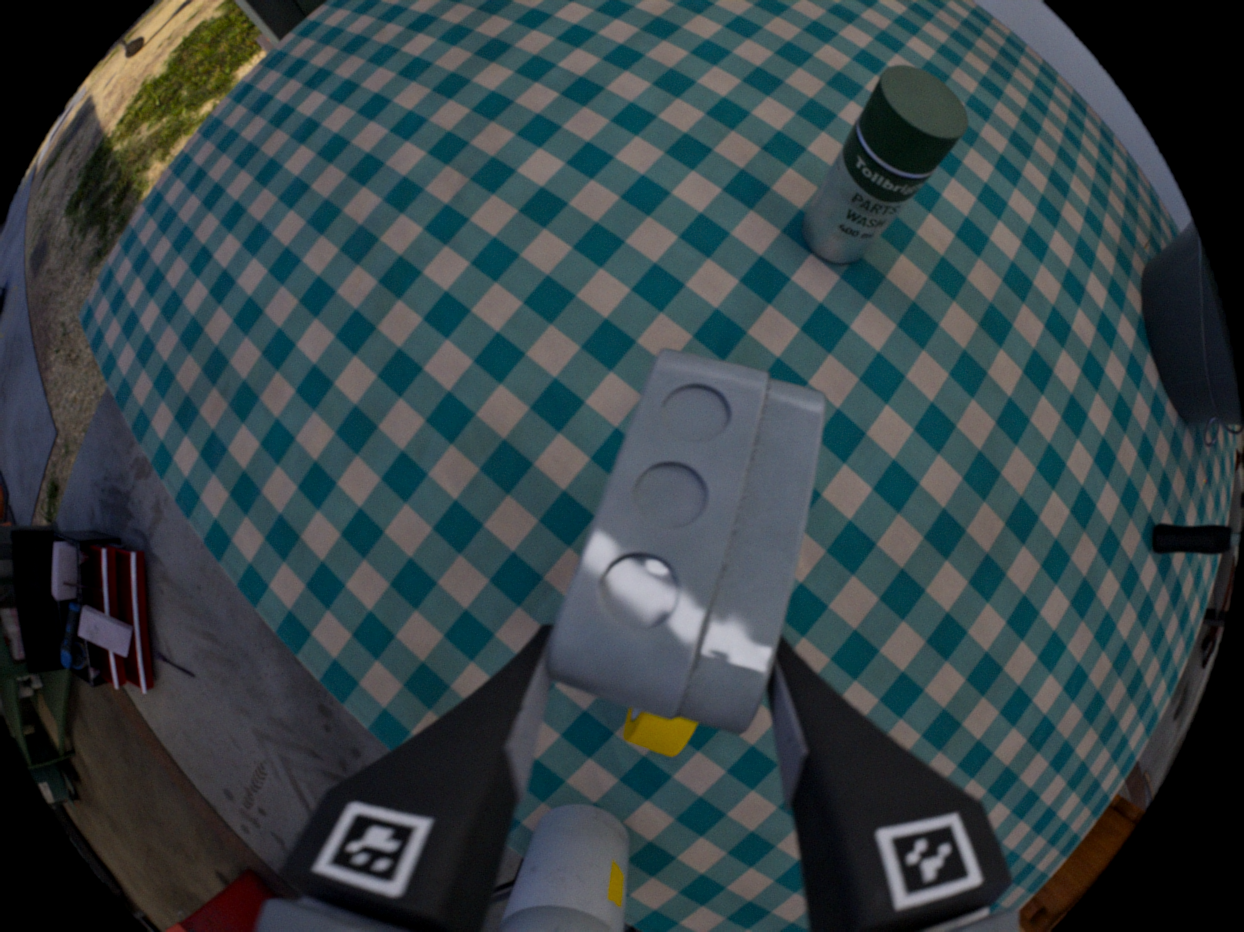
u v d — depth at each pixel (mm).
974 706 393
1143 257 387
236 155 497
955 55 424
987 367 409
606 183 449
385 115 477
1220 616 720
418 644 441
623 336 440
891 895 59
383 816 82
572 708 427
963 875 57
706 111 445
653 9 458
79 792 1352
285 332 470
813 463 152
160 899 1281
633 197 446
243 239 484
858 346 422
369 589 448
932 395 413
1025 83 413
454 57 474
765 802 407
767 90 441
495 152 461
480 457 445
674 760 416
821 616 413
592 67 458
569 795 422
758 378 166
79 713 1344
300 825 1224
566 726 426
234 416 471
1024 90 413
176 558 1301
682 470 157
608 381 439
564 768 424
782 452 155
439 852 76
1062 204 405
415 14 486
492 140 462
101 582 1241
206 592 1284
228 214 490
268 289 476
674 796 414
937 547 406
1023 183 411
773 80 441
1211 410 289
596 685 139
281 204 482
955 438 409
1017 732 384
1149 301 367
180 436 478
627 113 452
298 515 458
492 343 449
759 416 159
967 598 400
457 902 70
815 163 433
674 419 165
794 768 103
